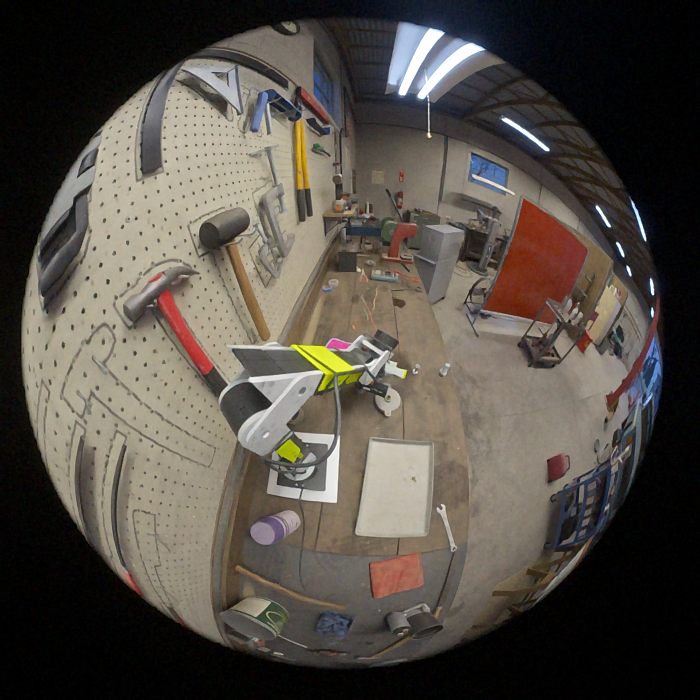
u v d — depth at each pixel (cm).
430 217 332.1
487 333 207.9
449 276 222.1
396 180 313.0
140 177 7.1
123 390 12.4
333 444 18.4
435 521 34.0
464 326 217.2
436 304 248.7
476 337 203.4
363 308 97.6
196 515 19.5
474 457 113.1
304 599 15.6
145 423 15.4
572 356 166.1
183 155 12.0
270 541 20.8
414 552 28.0
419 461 47.4
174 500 16.0
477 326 217.2
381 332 40.9
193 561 10.5
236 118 16.2
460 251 371.9
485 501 85.0
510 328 214.4
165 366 20.6
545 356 156.4
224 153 20.3
